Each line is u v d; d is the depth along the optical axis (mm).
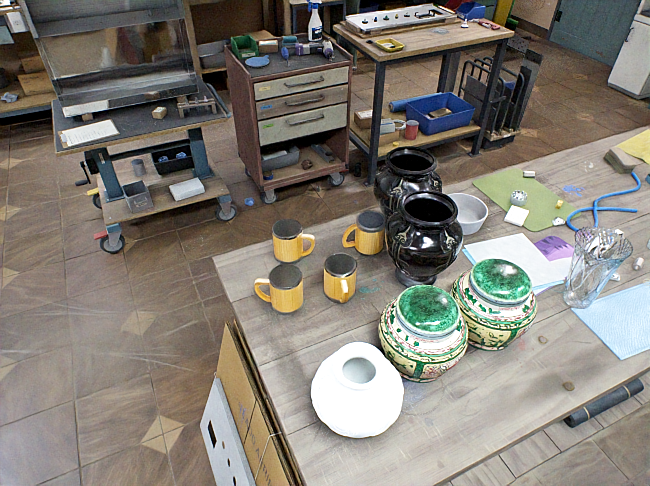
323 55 2418
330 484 894
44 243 2517
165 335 2072
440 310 965
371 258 1356
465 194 1492
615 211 1523
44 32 1932
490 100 2916
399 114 3173
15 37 3462
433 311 963
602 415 1589
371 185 2919
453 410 1007
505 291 1012
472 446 950
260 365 1090
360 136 2950
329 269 1235
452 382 1058
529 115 3632
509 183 1634
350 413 876
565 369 1084
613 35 4249
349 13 4050
